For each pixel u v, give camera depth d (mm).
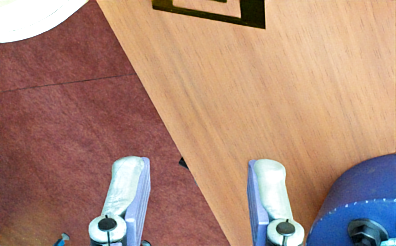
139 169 223
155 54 458
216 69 438
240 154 483
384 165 402
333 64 387
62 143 2653
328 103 409
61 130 2593
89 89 2323
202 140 494
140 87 2175
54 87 2422
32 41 2303
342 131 418
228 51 422
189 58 443
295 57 398
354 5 354
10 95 2608
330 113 413
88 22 2091
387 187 382
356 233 392
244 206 523
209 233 2551
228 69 432
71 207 2979
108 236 193
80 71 2280
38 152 2798
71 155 2680
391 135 401
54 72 2360
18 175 3029
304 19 376
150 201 2612
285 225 197
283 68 408
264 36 399
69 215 3040
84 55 2211
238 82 435
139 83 2164
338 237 416
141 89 2180
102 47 2137
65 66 2304
